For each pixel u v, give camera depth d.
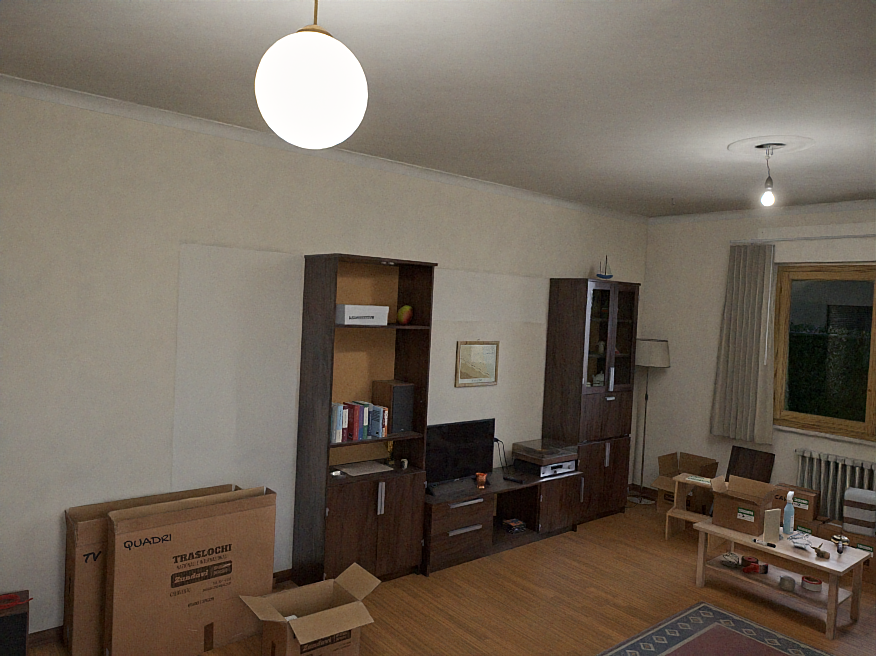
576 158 4.046
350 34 2.314
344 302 4.235
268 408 3.950
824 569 3.678
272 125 1.701
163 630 3.092
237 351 3.804
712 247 5.947
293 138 1.705
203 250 3.644
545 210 5.482
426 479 4.427
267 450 3.961
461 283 4.912
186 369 3.619
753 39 2.191
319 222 4.106
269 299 3.916
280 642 3.067
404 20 2.176
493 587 4.140
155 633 3.067
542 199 5.429
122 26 2.342
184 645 3.165
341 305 3.898
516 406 5.382
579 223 5.784
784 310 5.438
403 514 4.142
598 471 5.470
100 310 3.322
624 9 2.019
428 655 3.307
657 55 2.367
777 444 5.466
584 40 2.266
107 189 3.313
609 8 2.017
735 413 5.597
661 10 2.014
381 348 4.445
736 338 5.557
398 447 4.465
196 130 3.576
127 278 3.397
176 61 2.674
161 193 3.483
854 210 5.048
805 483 5.171
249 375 3.860
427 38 2.316
